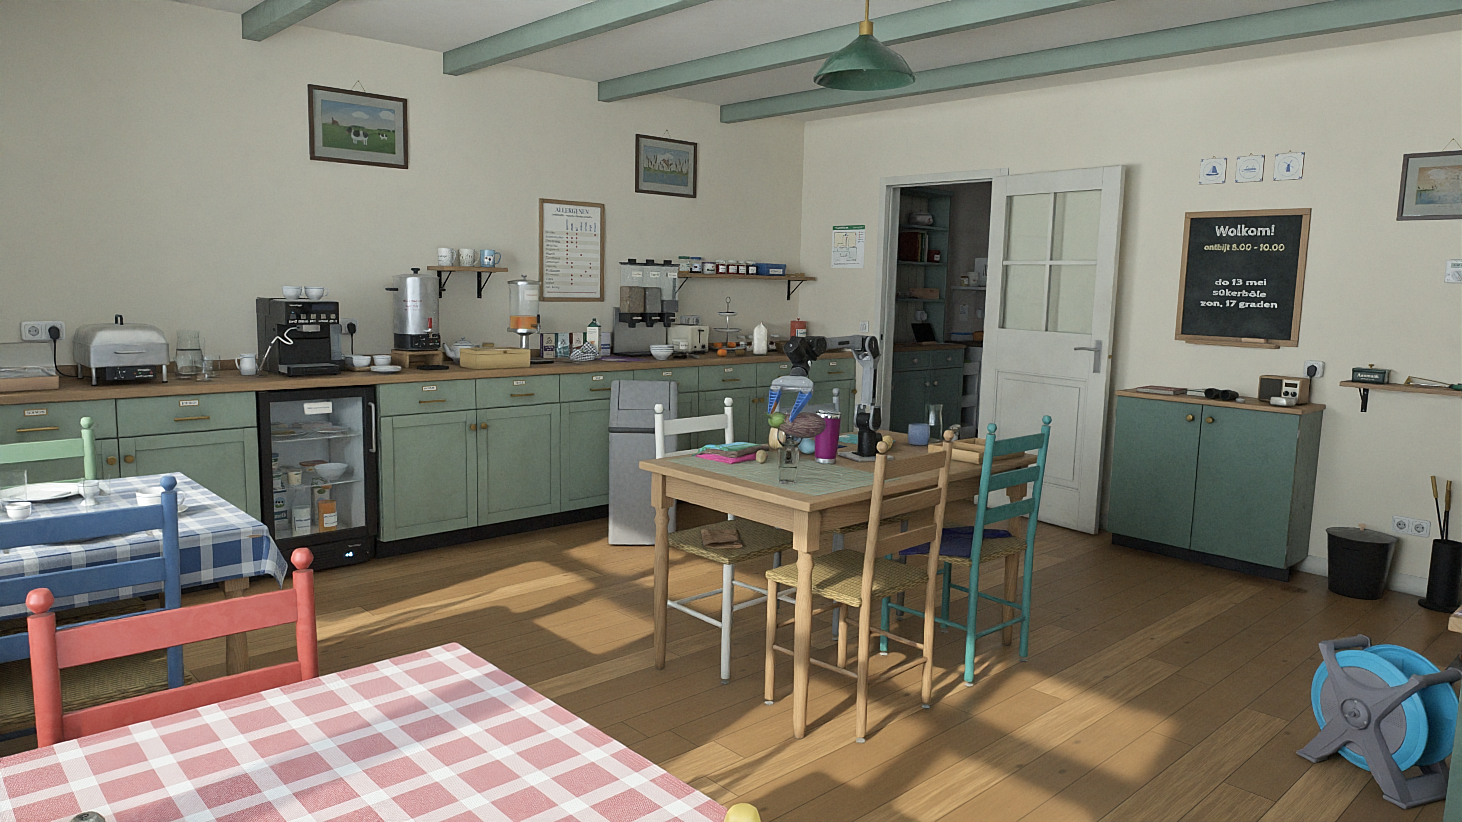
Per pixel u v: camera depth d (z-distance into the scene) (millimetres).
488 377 4842
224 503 2558
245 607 1499
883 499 3066
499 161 5402
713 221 6535
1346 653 2770
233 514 2449
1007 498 5883
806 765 2753
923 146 6286
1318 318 4677
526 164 5519
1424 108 4305
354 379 4378
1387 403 4491
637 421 4872
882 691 3268
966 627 3317
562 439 5196
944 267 8048
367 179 4910
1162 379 5254
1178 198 5123
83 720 1363
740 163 6644
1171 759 2838
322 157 4729
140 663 2244
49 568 2059
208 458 4010
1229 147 4918
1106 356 5271
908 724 3026
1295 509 4562
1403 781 2618
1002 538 3560
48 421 3615
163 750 1242
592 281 5904
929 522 5624
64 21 3980
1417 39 4305
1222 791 2661
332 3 3824
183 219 4362
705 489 3152
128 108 4169
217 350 4520
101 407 3727
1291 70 4685
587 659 3481
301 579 1546
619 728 2952
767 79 5593
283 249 4670
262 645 3534
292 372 4299
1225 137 4929
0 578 2002
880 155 6547
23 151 3936
